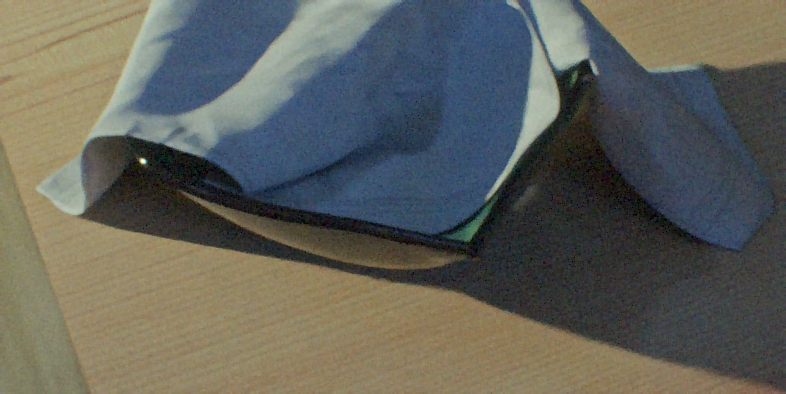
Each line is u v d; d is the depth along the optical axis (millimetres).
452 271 586
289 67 588
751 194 589
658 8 742
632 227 596
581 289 567
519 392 524
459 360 542
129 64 613
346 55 588
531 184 629
